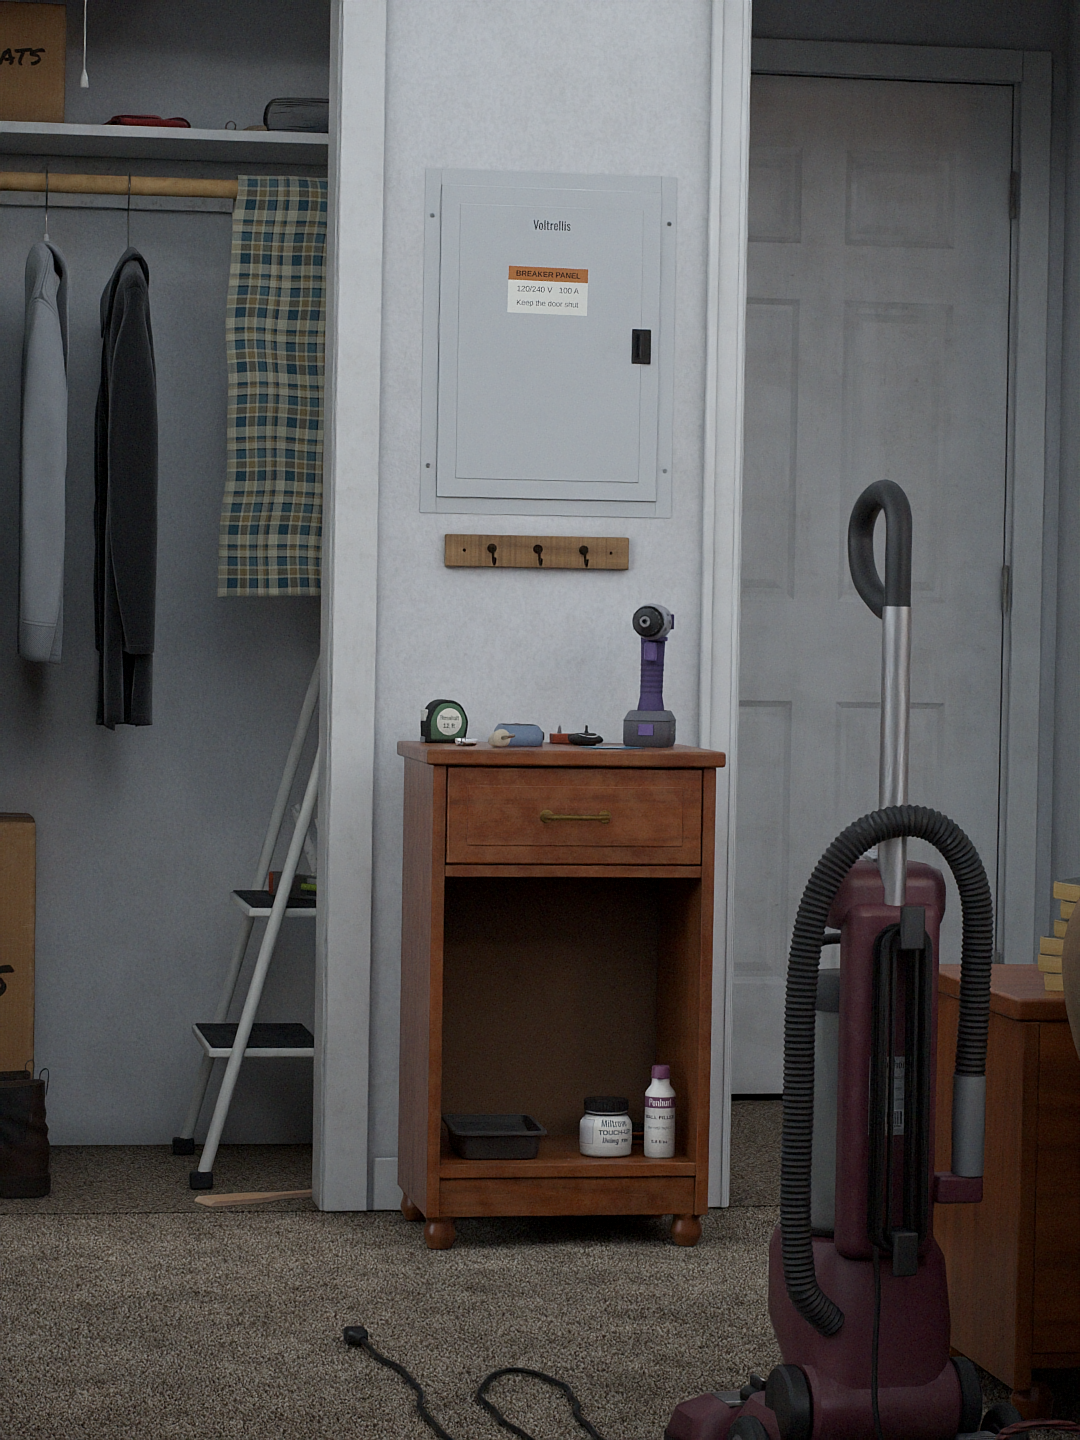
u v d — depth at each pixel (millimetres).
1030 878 7306
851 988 3914
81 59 6417
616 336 5849
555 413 5836
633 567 5876
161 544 6471
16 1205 5816
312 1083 6551
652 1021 5836
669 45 5856
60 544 5913
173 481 6470
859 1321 3927
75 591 6447
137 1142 6500
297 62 6483
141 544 5922
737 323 5875
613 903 5819
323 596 5868
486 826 5458
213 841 6505
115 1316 4938
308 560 6187
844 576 7243
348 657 5785
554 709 5861
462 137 5804
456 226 5800
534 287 5823
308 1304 5050
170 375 6463
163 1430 4249
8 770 6438
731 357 5875
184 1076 6510
